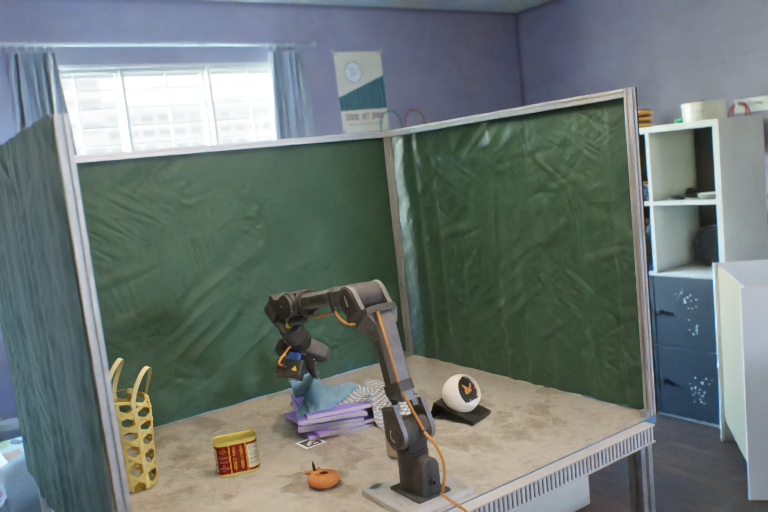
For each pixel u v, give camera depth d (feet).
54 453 4.641
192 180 7.004
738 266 10.514
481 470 5.162
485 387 7.014
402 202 8.242
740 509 8.899
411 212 8.124
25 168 3.849
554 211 6.418
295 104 16.682
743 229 11.181
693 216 12.456
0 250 5.223
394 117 18.735
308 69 17.267
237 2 16.187
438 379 7.439
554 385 6.751
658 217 11.892
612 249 5.985
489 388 6.970
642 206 5.630
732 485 9.529
